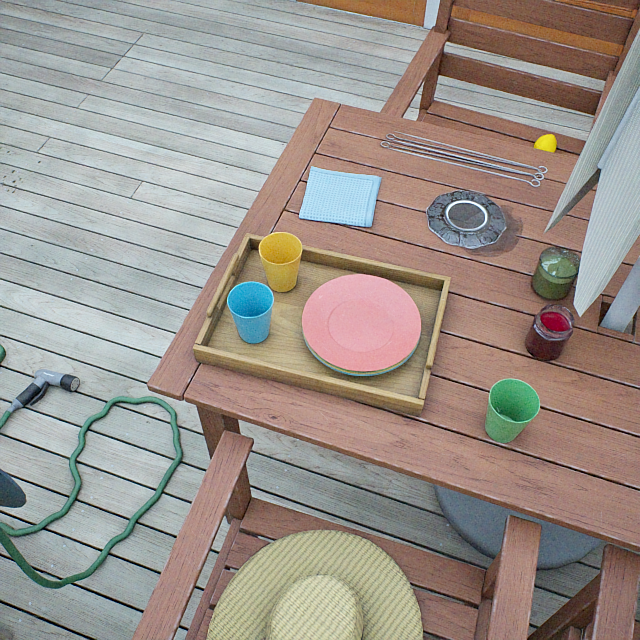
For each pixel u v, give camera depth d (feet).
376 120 5.323
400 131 5.249
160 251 7.765
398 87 5.999
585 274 3.546
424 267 4.460
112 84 9.522
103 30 10.282
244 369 3.937
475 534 5.729
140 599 5.566
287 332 4.114
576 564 5.765
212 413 4.283
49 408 6.569
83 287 7.431
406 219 4.709
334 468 6.244
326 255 4.343
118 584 5.633
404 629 4.027
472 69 6.663
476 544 5.730
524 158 5.085
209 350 3.904
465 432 3.774
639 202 3.032
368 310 4.133
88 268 7.586
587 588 3.943
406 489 6.134
